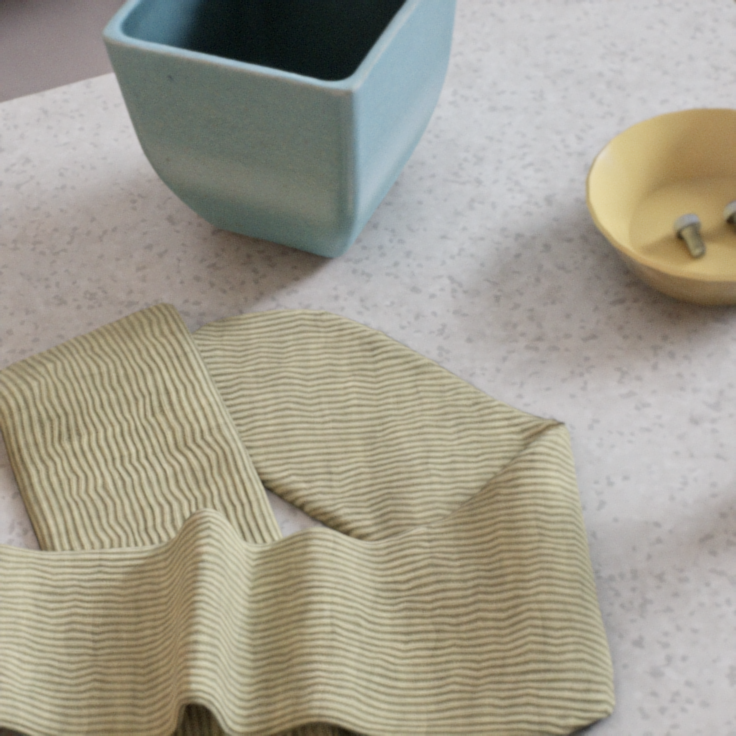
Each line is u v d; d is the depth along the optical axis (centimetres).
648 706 54.6
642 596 57.0
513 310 65.1
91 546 60.2
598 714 53.7
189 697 53.7
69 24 206.4
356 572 57.5
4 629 57.3
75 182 71.9
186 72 61.9
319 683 54.5
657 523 58.7
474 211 68.5
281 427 62.3
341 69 69.4
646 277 64.2
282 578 57.6
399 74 62.6
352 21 68.1
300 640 55.7
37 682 56.4
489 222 68.0
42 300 68.0
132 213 70.4
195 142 64.2
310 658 55.2
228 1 68.7
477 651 55.3
